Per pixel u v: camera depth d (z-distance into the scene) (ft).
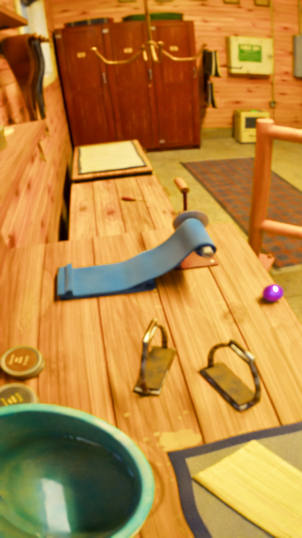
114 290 2.509
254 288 2.508
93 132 11.677
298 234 5.831
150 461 1.481
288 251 7.302
